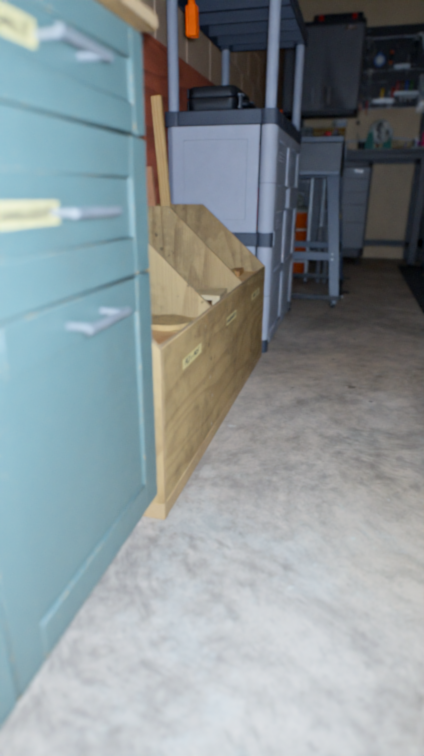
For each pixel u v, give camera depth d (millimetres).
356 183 4770
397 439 1429
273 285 2262
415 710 679
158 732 649
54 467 614
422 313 2944
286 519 1075
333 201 2905
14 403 525
